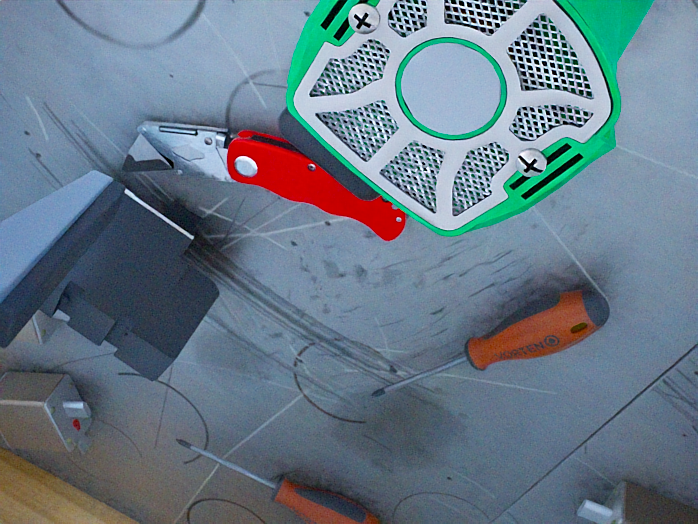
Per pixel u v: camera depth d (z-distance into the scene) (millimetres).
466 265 445
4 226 96
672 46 355
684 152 379
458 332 471
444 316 468
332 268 471
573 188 404
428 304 466
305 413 543
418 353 488
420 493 555
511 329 434
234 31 407
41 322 525
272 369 528
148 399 578
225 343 527
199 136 435
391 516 576
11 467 650
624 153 387
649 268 416
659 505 490
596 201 404
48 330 533
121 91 444
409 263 454
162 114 445
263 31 403
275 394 540
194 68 424
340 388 521
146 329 434
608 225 409
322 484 577
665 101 369
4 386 587
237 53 413
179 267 453
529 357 436
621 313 435
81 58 439
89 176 112
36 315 519
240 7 399
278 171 429
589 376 463
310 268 475
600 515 496
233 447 582
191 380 555
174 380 560
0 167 497
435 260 449
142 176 472
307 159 421
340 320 490
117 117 454
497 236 430
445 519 562
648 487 497
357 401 524
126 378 572
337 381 519
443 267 450
